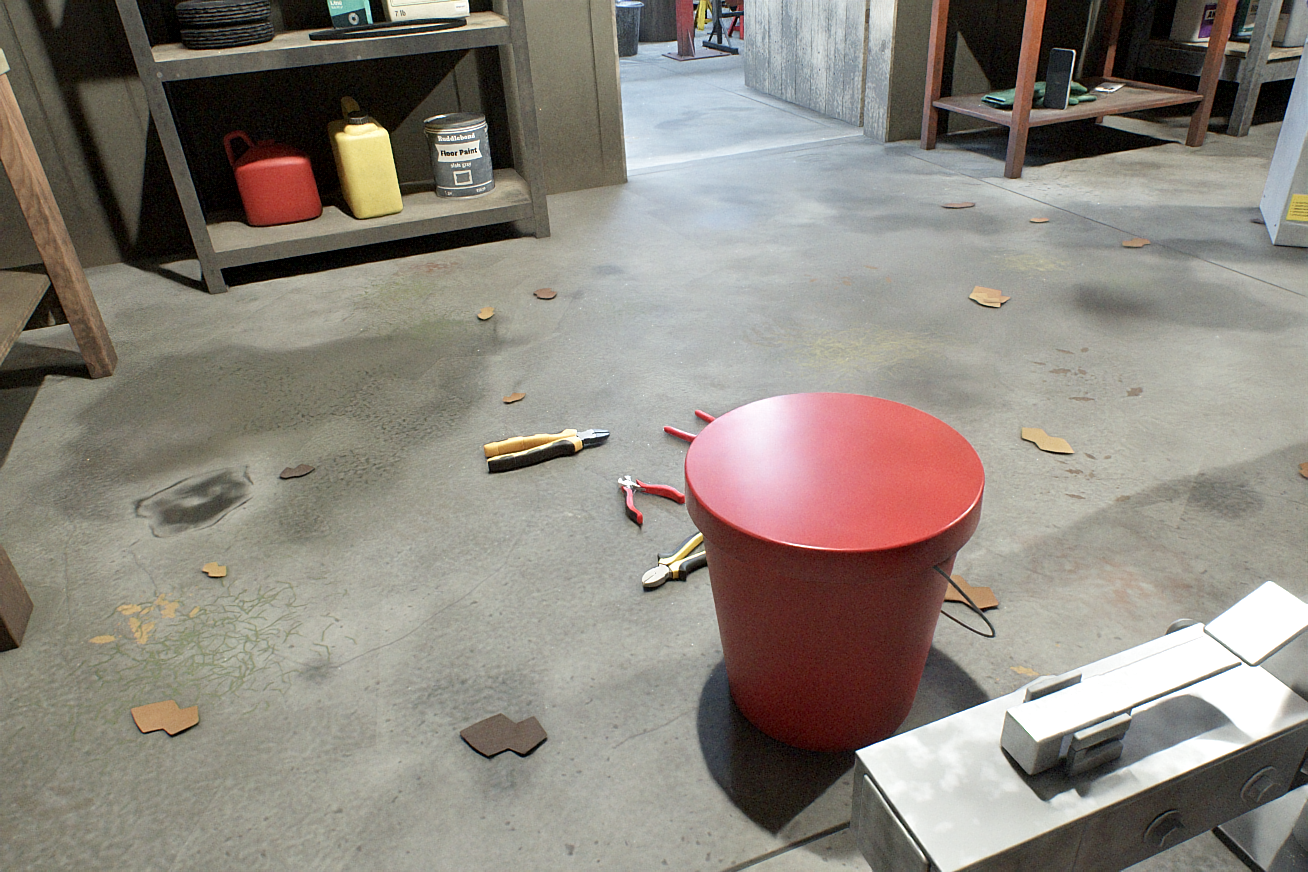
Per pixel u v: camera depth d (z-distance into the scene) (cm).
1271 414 143.6
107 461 151.3
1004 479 132.2
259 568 123.7
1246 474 129.9
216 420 161.8
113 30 220.0
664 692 100.3
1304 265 196.0
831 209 248.8
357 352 183.9
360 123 220.8
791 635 82.5
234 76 233.5
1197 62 299.8
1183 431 140.7
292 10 231.4
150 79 193.6
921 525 76.3
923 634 85.6
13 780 94.5
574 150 274.0
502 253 232.1
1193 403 147.9
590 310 196.1
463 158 236.0
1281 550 115.0
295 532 130.6
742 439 90.1
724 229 238.9
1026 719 40.5
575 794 89.4
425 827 87.1
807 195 261.5
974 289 193.2
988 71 312.4
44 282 166.2
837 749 91.5
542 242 238.0
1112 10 300.4
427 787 91.1
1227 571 112.2
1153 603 108.1
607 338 182.9
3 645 111.4
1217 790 42.6
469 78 254.0
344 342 188.6
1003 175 268.3
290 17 231.9
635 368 170.5
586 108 269.4
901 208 246.0
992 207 242.5
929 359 166.9
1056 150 289.7
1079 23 316.5
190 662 108.5
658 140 332.3
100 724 100.7
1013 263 206.3
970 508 78.1
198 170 240.0
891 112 306.3
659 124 356.1
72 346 195.2
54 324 175.0
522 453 141.3
